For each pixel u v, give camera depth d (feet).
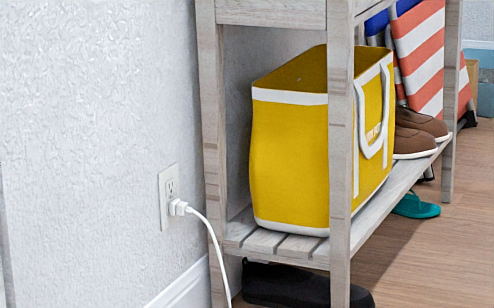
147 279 6.298
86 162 5.533
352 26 6.002
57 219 5.343
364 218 7.015
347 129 6.145
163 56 6.171
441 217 8.681
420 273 7.682
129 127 5.902
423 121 8.463
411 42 9.318
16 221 5.024
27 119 5.013
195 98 6.613
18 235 5.051
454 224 8.533
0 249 5.029
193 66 6.538
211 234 6.360
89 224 5.629
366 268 7.788
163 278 6.487
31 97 5.023
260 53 7.470
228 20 6.240
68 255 5.474
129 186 5.976
